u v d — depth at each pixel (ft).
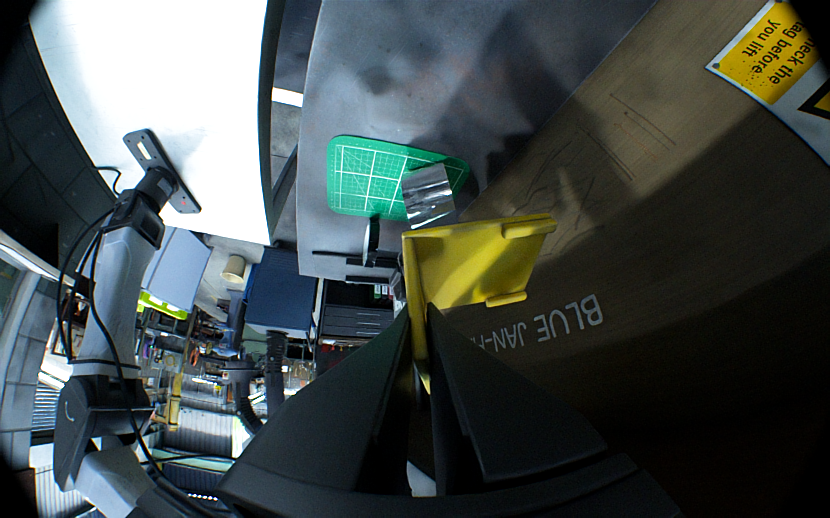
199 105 0.541
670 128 0.349
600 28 0.409
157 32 0.235
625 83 0.459
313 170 1.043
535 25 0.469
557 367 0.659
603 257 0.582
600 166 0.603
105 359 0.277
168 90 0.429
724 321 0.215
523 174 0.975
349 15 0.455
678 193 0.355
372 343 0.184
